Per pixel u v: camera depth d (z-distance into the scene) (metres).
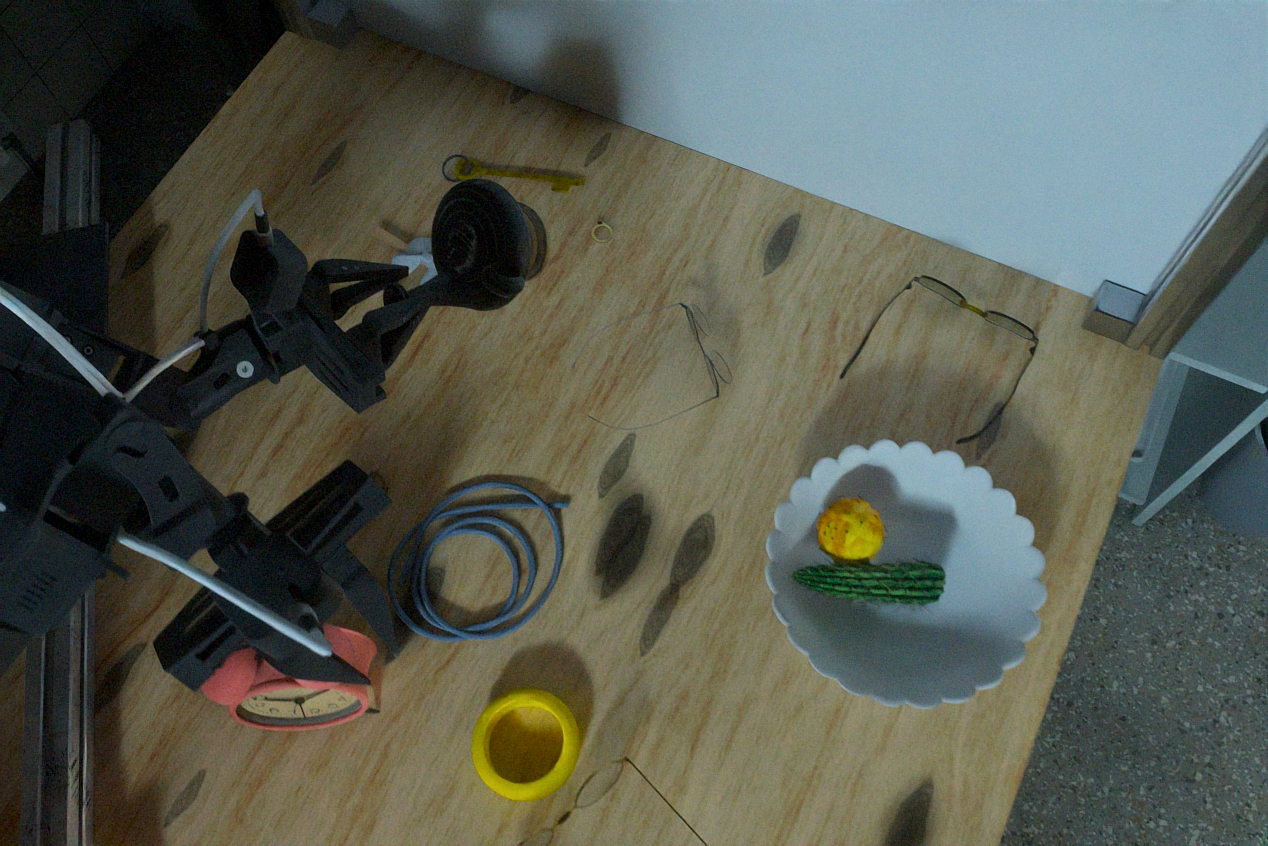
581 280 1.078
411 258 1.082
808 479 0.921
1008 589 0.894
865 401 1.006
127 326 1.079
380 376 0.803
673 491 0.977
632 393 1.021
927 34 0.866
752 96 1.027
